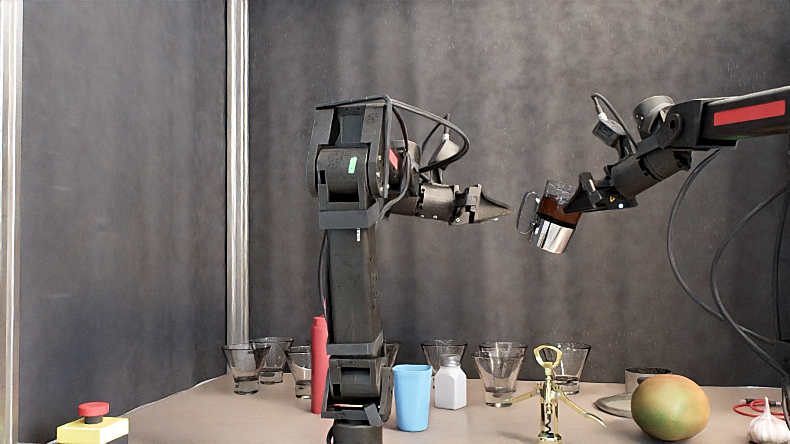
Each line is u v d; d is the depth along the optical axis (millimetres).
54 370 1137
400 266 1699
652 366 1572
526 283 1639
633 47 1600
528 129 1647
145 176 1406
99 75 1255
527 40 1654
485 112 1662
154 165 1433
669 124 1021
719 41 1563
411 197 1154
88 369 1218
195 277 1590
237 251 1731
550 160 1630
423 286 1682
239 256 1730
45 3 1123
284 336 1748
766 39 1547
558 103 1634
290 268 1752
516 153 1652
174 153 1517
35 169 1092
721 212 1551
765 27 1548
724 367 1540
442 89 1692
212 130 1690
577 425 1209
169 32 1499
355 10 1739
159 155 1450
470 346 1654
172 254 1501
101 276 1252
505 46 1662
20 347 1054
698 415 1057
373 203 881
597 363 1595
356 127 888
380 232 1706
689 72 1578
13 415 981
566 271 1620
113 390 1280
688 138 987
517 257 1646
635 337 1578
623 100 1601
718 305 851
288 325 1748
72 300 1180
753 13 1556
